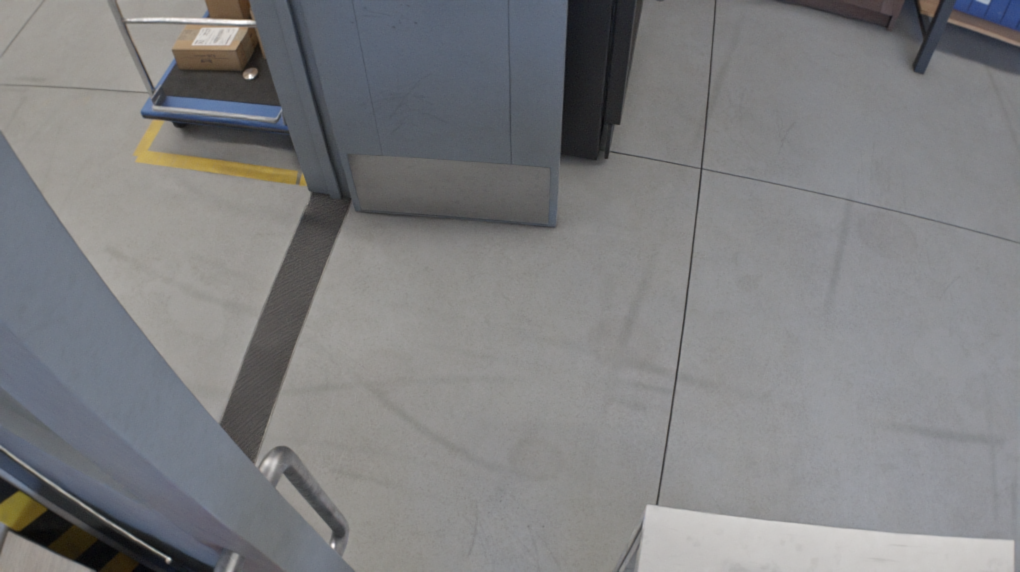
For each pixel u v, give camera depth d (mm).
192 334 1896
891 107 2319
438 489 1716
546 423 1796
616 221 2072
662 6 2517
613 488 1721
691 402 1823
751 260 2018
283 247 2026
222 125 2060
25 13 2624
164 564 1316
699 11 2511
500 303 1948
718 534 840
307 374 1848
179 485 345
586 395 1831
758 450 1763
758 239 2051
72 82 2381
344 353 1877
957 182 2174
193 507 390
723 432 1786
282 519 483
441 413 1806
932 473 1725
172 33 2480
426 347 1888
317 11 1486
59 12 2602
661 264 2008
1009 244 2065
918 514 1675
